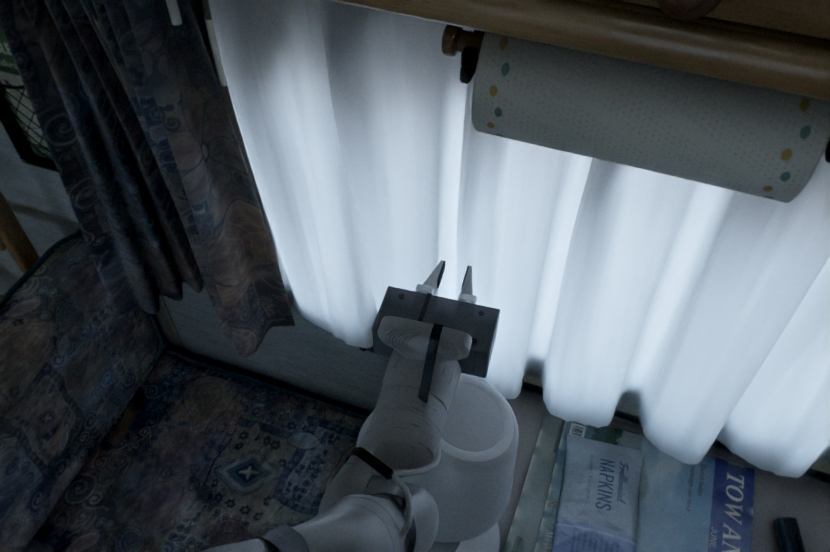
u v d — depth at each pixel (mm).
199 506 1373
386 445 667
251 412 1504
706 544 1066
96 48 869
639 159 503
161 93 828
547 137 515
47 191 1338
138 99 859
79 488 1391
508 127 520
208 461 1431
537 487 1123
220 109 903
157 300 1250
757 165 470
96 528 1337
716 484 1127
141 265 1166
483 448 784
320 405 1535
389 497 587
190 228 1025
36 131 1196
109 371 1415
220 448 1450
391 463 688
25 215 1431
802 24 386
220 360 1604
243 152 1027
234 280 1076
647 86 470
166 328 1581
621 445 1168
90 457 1433
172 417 1490
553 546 1057
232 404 1515
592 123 490
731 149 469
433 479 774
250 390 1547
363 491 630
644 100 472
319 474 1424
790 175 468
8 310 1225
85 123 952
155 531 1337
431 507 630
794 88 410
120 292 1213
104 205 1064
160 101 834
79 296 1273
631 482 1113
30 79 896
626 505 1087
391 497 588
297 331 1398
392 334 697
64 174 1009
